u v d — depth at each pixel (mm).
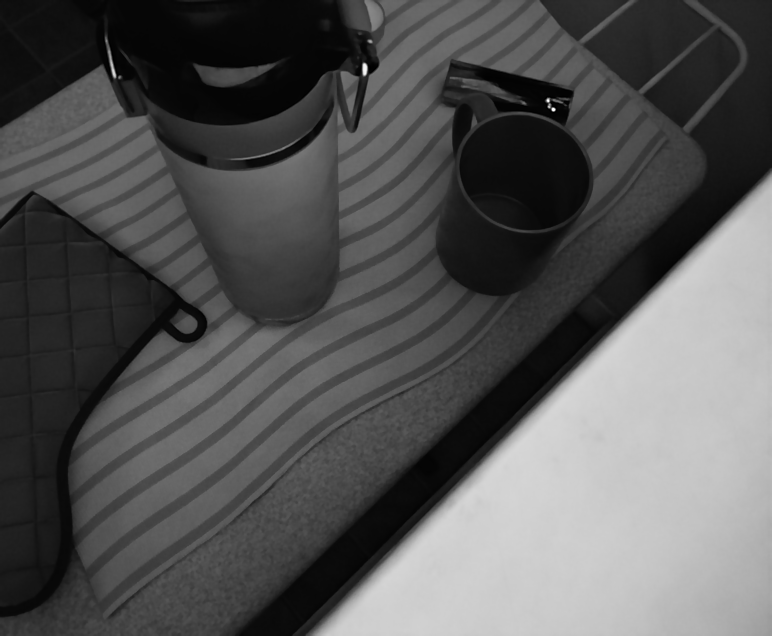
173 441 431
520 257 416
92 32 1604
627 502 197
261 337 457
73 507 411
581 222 500
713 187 941
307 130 269
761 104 803
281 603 1204
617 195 512
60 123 506
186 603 399
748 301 222
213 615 398
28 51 1576
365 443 438
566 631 184
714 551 194
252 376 447
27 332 410
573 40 565
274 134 257
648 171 523
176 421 435
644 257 1158
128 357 428
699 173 526
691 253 229
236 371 448
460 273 463
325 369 453
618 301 1306
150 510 416
